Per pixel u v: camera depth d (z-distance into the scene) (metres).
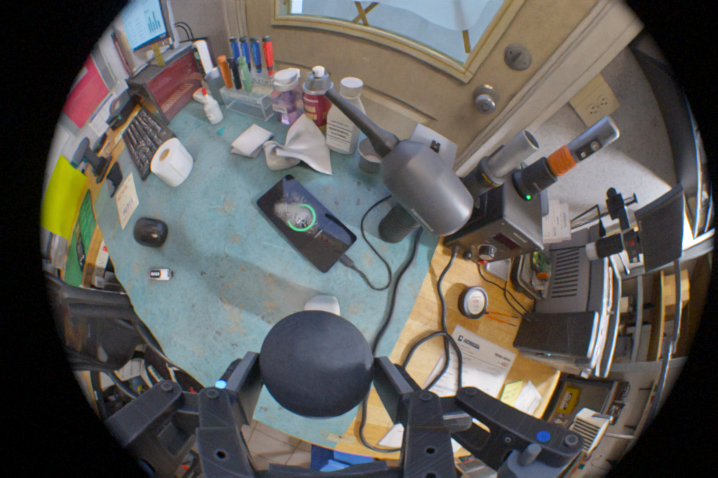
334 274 0.269
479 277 0.326
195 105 0.291
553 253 0.360
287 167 0.298
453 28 0.231
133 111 0.214
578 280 0.249
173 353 0.146
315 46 0.379
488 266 0.334
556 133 0.288
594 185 0.299
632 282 0.347
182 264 0.206
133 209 0.183
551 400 1.021
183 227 0.222
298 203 0.277
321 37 0.347
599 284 0.189
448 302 0.298
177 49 0.149
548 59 0.173
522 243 0.211
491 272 0.324
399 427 0.208
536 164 0.178
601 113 0.158
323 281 0.263
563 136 0.280
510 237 0.213
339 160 0.328
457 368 0.264
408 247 0.308
